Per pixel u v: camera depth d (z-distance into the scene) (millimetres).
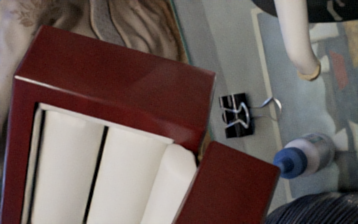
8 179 196
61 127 181
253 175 164
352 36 485
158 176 177
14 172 194
